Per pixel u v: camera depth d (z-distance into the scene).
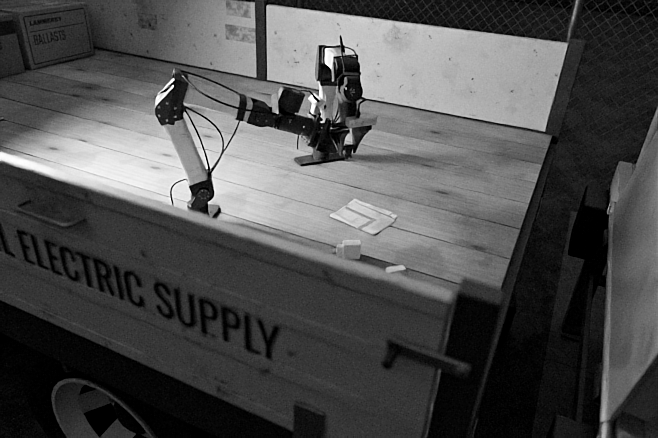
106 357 1.185
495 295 0.697
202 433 1.395
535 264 3.109
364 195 1.844
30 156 1.988
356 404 0.881
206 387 1.053
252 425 1.052
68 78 2.861
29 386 1.614
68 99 2.565
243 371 0.984
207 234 0.859
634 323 1.124
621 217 1.655
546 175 2.159
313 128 1.555
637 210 1.496
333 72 1.572
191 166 1.516
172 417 1.347
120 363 1.170
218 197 1.781
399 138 2.331
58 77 2.867
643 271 1.211
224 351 0.976
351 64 1.561
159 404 1.174
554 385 2.304
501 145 2.316
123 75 2.962
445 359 0.745
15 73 2.873
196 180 1.532
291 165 2.030
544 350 2.488
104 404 1.703
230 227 0.852
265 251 0.819
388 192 1.872
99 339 1.152
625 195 1.730
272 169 1.992
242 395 1.019
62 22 3.057
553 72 2.350
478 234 1.653
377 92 2.749
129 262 0.984
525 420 2.135
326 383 0.894
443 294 0.727
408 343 0.767
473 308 0.701
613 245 1.604
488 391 2.256
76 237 1.024
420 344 0.770
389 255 1.527
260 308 0.881
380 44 2.633
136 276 0.993
